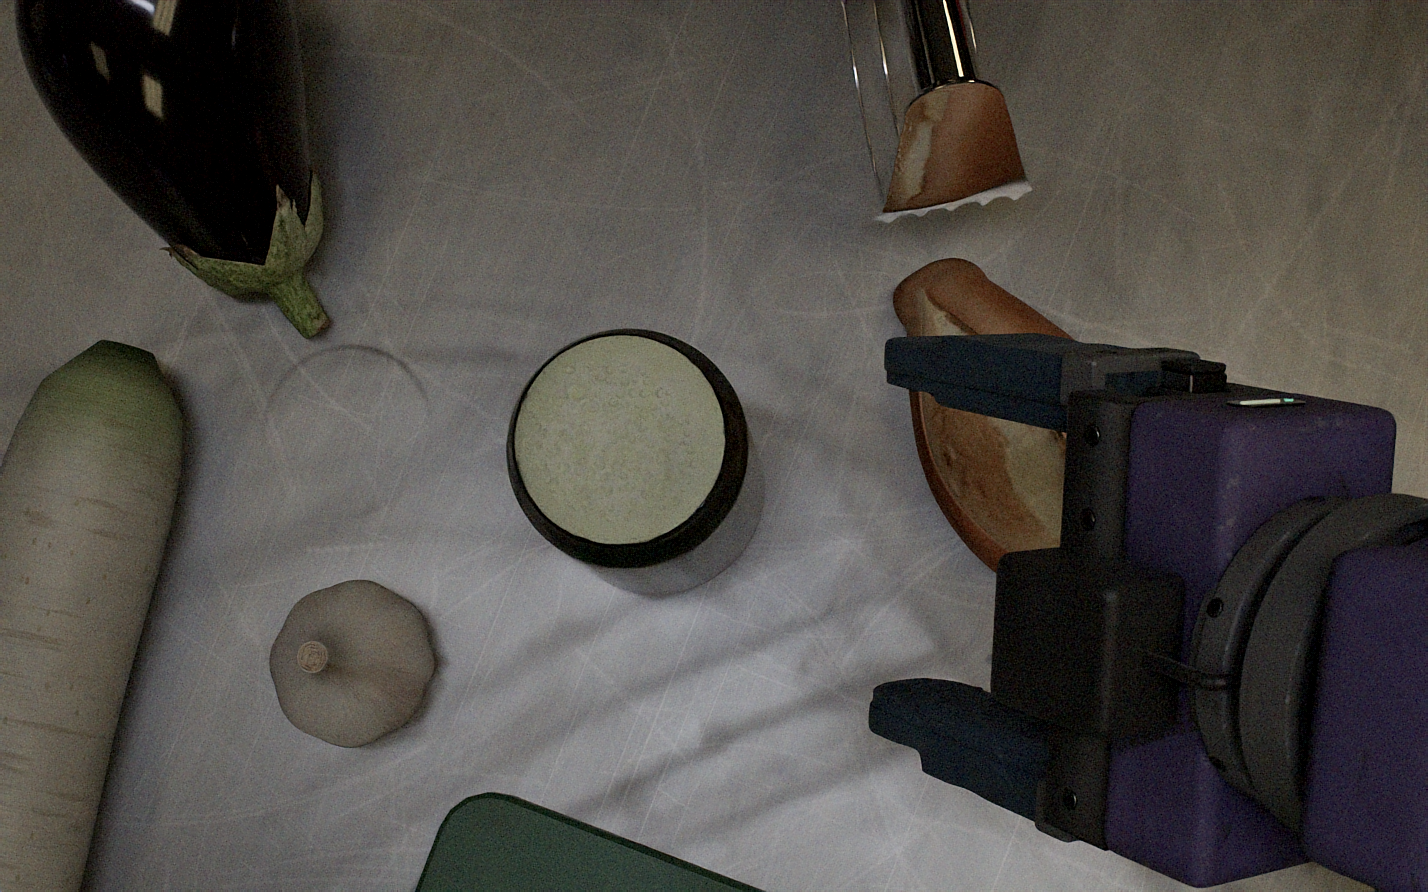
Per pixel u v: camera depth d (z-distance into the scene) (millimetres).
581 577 793
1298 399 441
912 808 772
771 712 781
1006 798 487
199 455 809
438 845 769
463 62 824
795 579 787
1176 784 424
